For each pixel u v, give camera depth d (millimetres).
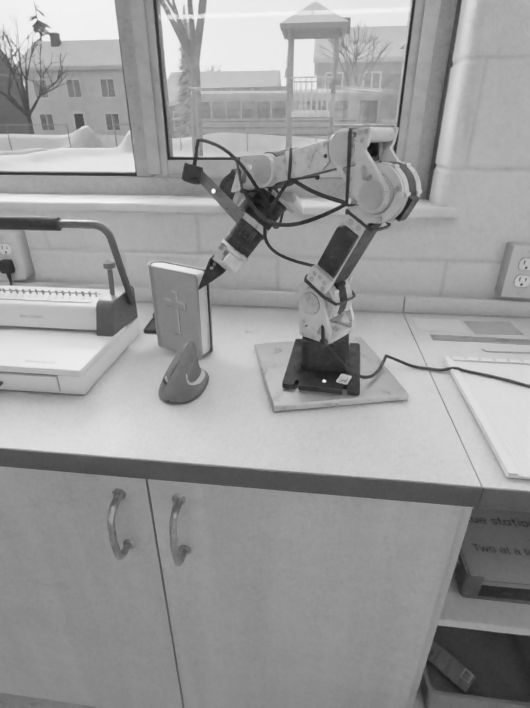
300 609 729
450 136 919
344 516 621
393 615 707
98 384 759
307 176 685
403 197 566
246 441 619
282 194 728
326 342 702
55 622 837
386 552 644
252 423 657
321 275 681
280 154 685
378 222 596
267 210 739
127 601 778
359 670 789
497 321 1004
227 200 738
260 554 679
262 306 1088
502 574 830
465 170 934
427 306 1037
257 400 713
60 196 1141
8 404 704
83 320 830
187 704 920
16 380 723
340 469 568
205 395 727
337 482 561
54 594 795
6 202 1066
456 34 906
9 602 825
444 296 1060
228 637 791
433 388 745
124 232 1083
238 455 593
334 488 566
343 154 584
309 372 752
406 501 562
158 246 1089
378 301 1046
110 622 815
